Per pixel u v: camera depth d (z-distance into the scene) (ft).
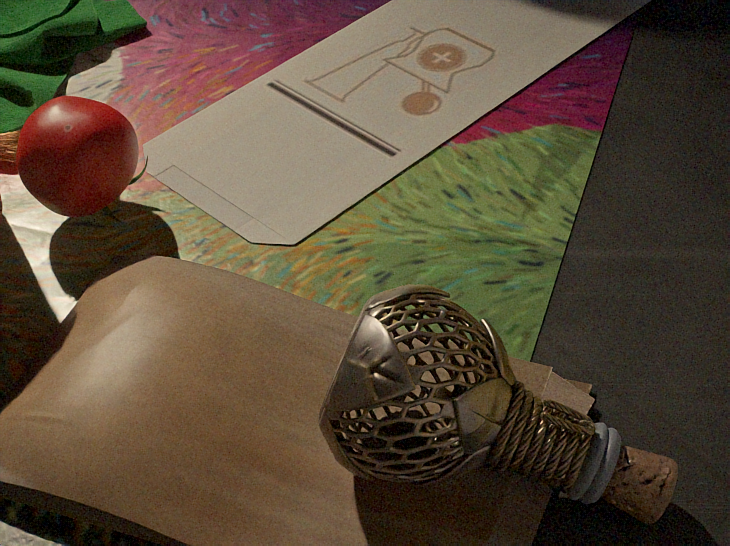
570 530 1.690
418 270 2.069
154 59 2.549
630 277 2.047
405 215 2.172
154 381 1.788
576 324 1.972
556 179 2.232
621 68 2.480
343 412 1.651
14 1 2.676
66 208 2.082
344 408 1.590
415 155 2.287
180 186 2.244
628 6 2.637
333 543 1.666
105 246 2.134
